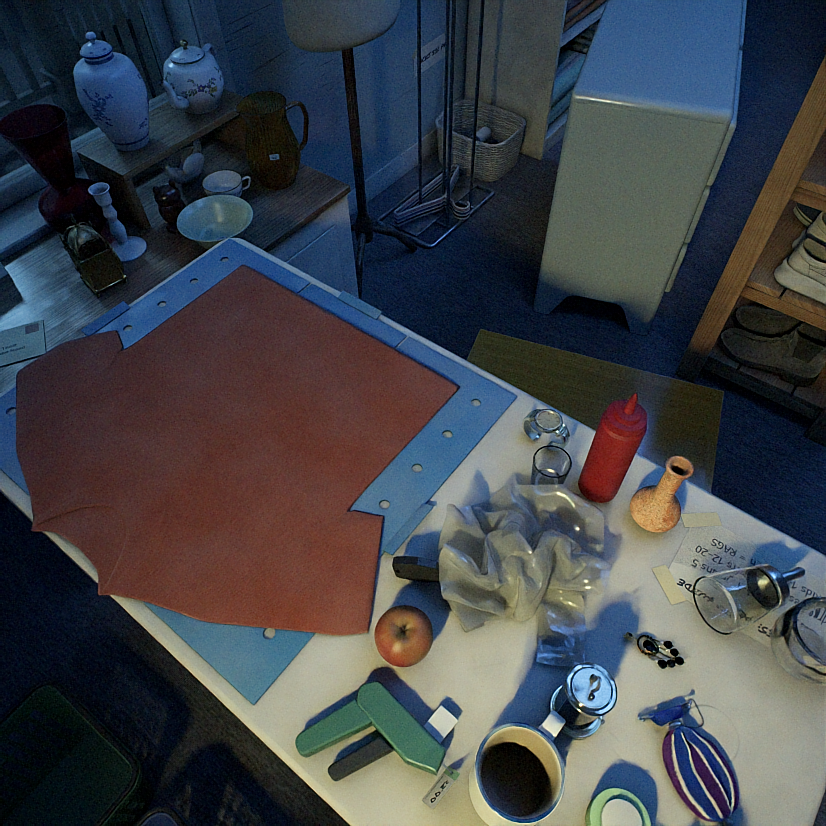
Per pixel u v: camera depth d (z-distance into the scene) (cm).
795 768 69.7
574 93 158.8
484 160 254.2
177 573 83.9
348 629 79.3
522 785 68.0
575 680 66.0
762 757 70.4
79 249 131.6
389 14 163.1
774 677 75.4
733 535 86.2
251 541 86.4
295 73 196.1
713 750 70.0
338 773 68.7
